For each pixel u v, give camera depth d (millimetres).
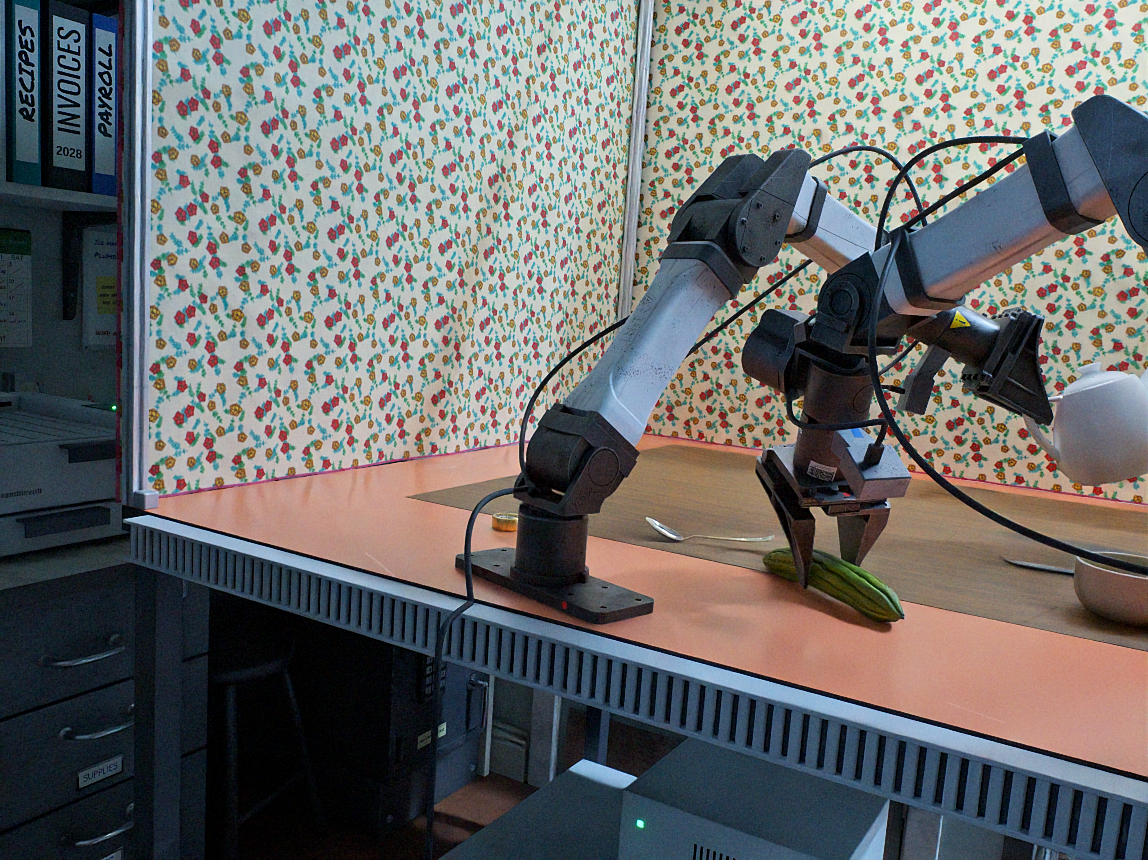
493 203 1584
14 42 1533
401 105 1377
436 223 1472
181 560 983
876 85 1690
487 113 1539
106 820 1513
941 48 1632
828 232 980
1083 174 666
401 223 1410
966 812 602
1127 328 1523
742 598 881
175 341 1112
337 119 1274
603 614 781
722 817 1422
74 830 1467
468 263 1543
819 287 1774
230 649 1951
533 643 763
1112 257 1526
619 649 737
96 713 1474
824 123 1744
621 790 1935
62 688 1421
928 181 1660
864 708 656
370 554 943
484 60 1515
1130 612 859
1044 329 1585
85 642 1443
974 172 1620
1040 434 1109
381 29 1322
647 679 712
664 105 1898
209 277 1143
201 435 1161
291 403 1275
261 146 1177
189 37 1080
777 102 1783
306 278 1268
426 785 2239
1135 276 1512
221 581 952
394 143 1374
